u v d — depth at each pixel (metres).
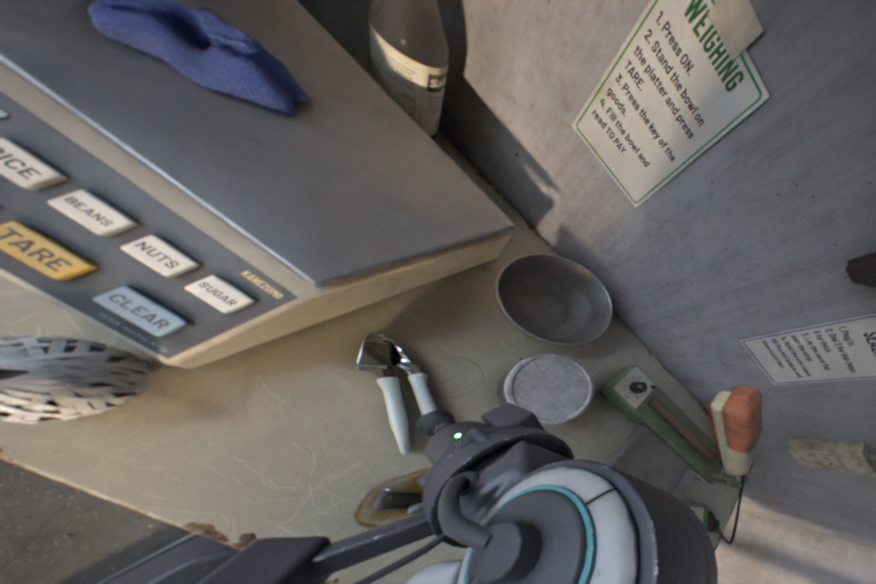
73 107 0.174
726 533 1.028
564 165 0.365
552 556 0.070
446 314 0.367
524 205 0.448
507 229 0.331
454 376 0.358
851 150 0.234
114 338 0.224
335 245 0.233
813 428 0.519
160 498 0.222
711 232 0.339
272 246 0.212
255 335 0.239
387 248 0.254
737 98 0.241
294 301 0.229
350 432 0.292
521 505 0.085
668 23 0.228
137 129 0.186
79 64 0.178
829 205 0.267
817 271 0.316
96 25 0.182
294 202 0.224
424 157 0.289
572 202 0.401
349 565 0.106
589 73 0.279
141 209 0.196
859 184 0.247
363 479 0.291
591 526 0.073
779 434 0.585
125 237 0.196
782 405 0.513
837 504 0.688
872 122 0.217
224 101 0.213
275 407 0.266
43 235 0.183
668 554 0.074
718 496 0.605
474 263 0.374
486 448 0.123
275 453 0.260
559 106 0.315
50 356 0.178
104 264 0.194
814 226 0.285
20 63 0.166
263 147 0.220
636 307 0.502
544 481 0.094
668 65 0.247
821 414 0.482
